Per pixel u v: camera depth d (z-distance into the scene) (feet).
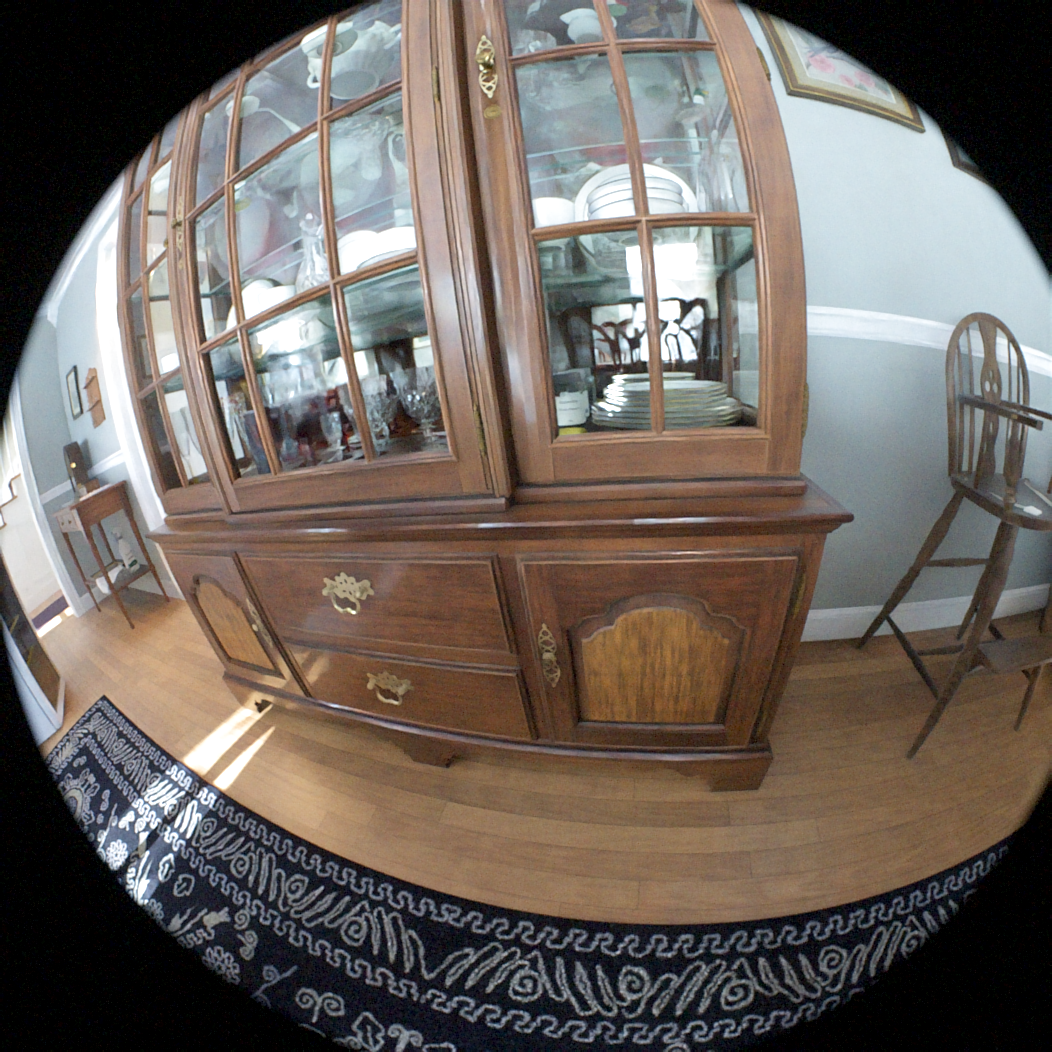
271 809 2.177
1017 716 1.594
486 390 1.465
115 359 3.649
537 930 1.512
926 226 1.623
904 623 3.034
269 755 2.668
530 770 2.583
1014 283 1.459
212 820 1.940
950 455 1.976
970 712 1.989
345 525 1.788
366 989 1.071
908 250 1.780
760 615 1.593
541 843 2.050
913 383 2.214
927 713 2.188
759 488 1.492
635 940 1.398
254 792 2.293
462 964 1.311
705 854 1.818
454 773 2.592
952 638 2.773
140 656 3.876
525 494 1.707
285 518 1.936
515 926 1.539
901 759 1.947
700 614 1.677
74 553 4.572
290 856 1.832
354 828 2.130
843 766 2.090
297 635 2.385
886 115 1.193
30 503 3.719
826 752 2.240
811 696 2.743
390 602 1.978
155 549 5.132
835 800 1.883
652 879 1.739
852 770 2.035
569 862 1.913
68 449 4.076
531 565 1.699
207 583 2.392
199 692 3.334
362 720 2.592
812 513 1.328
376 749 2.805
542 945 1.425
